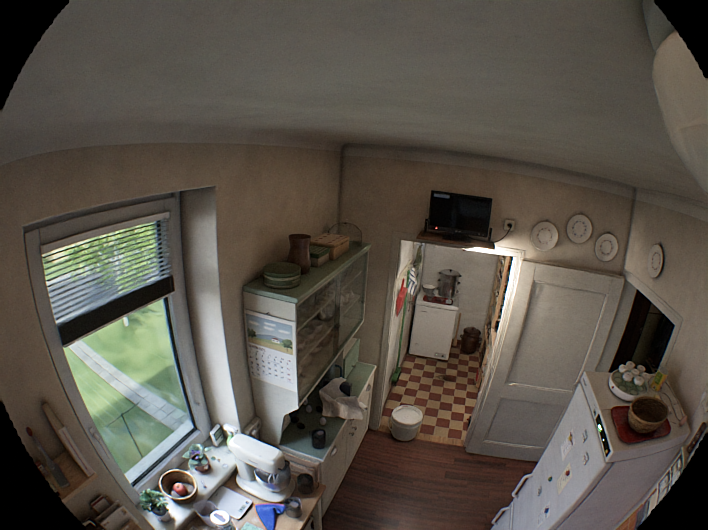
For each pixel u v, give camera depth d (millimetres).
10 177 409
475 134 1055
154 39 228
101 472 704
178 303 1454
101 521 518
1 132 238
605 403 1051
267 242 1797
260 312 1625
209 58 329
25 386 458
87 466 534
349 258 2199
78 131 621
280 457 1463
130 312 1133
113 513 609
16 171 431
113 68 277
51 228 742
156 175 995
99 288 979
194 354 1622
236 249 1536
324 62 379
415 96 564
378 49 318
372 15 226
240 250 1569
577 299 2207
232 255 1512
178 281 1442
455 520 2036
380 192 2601
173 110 702
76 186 679
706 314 872
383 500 2295
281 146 1764
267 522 1300
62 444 555
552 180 2173
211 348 1571
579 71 251
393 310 2833
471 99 520
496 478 2463
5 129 250
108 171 789
